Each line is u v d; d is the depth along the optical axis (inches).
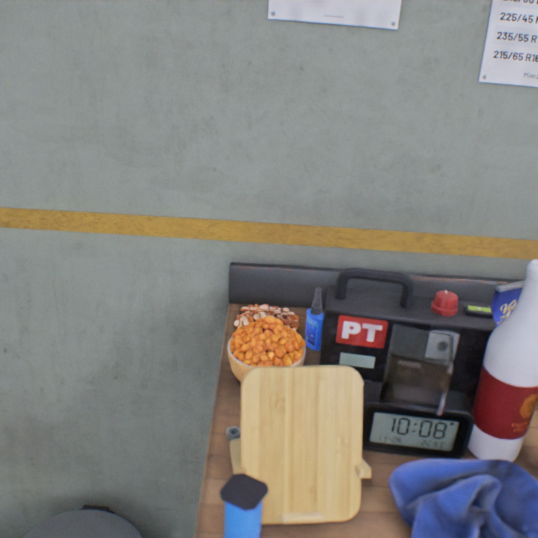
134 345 48.02
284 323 42.22
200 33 38.01
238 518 24.03
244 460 26.73
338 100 39.82
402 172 41.92
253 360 34.34
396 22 37.58
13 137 40.83
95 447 52.63
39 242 44.21
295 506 26.98
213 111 40.15
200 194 42.63
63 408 50.80
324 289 44.79
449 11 37.37
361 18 37.49
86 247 44.38
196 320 47.01
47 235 43.97
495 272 45.20
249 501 23.88
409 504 28.19
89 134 40.78
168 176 42.07
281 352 34.54
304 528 26.95
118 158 41.51
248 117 40.32
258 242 44.16
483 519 25.09
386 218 43.38
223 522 26.95
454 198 42.71
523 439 31.11
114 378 49.41
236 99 39.81
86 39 38.11
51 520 49.55
